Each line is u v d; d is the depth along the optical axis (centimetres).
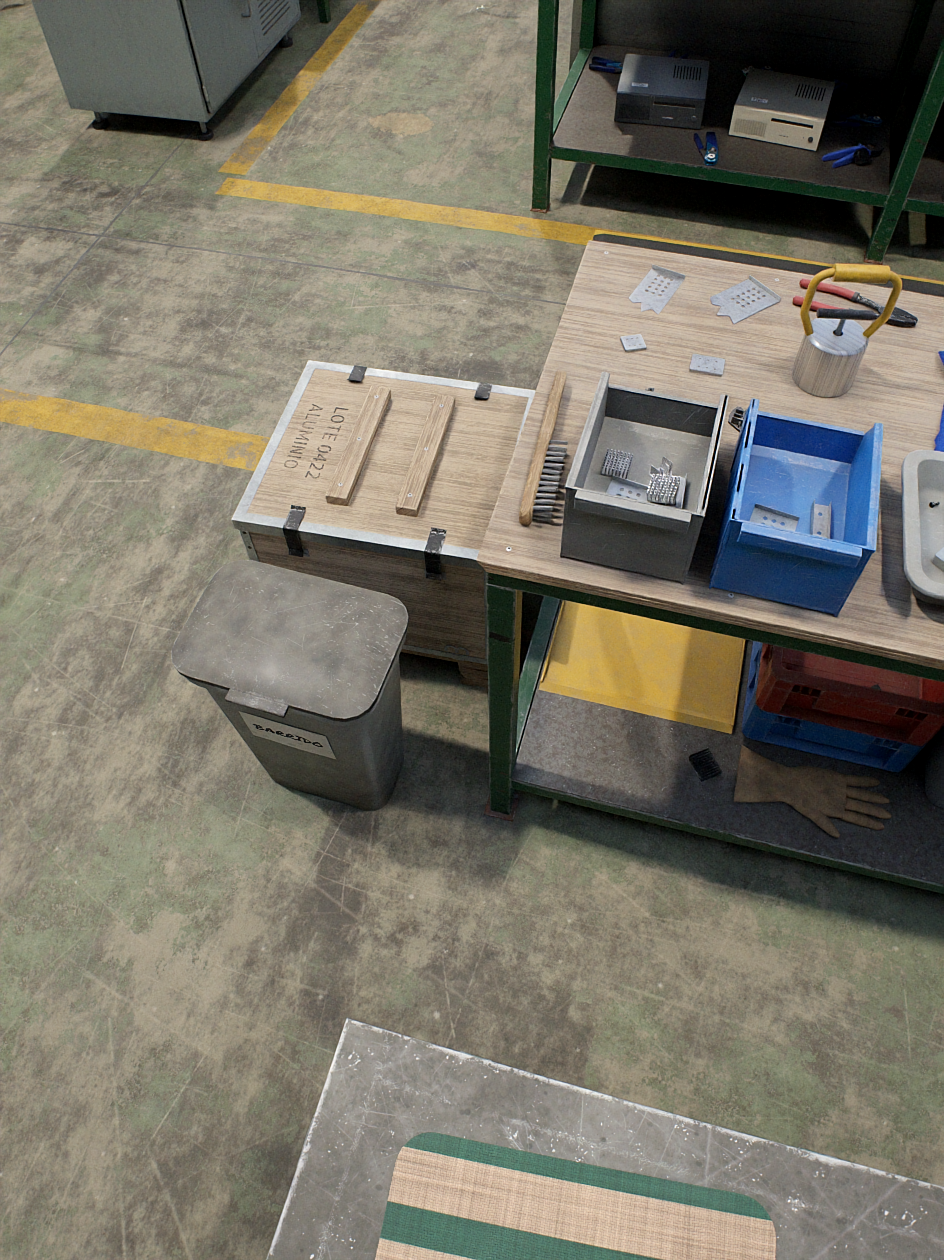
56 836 176.7
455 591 164.8
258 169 307.5
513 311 261.6
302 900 169.0
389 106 329.3
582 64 299.7
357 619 142.2
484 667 186.1
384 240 282.4
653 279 137.8
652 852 172.7
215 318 263.1
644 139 271.6
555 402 119.8
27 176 310.2
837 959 160.9
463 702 191.5
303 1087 151.3
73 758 186.0
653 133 273.5
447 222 286.9
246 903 168.9
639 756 164.9
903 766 158.4
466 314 261.3
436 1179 68.3
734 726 167.8
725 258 272.3
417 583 165.4
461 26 365.3
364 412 171.5
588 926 165.3
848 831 156.1
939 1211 66.3
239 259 278.8
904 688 157.2
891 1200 66.8
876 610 103.7
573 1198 67.4
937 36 277.3
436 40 358.6
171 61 293.2
